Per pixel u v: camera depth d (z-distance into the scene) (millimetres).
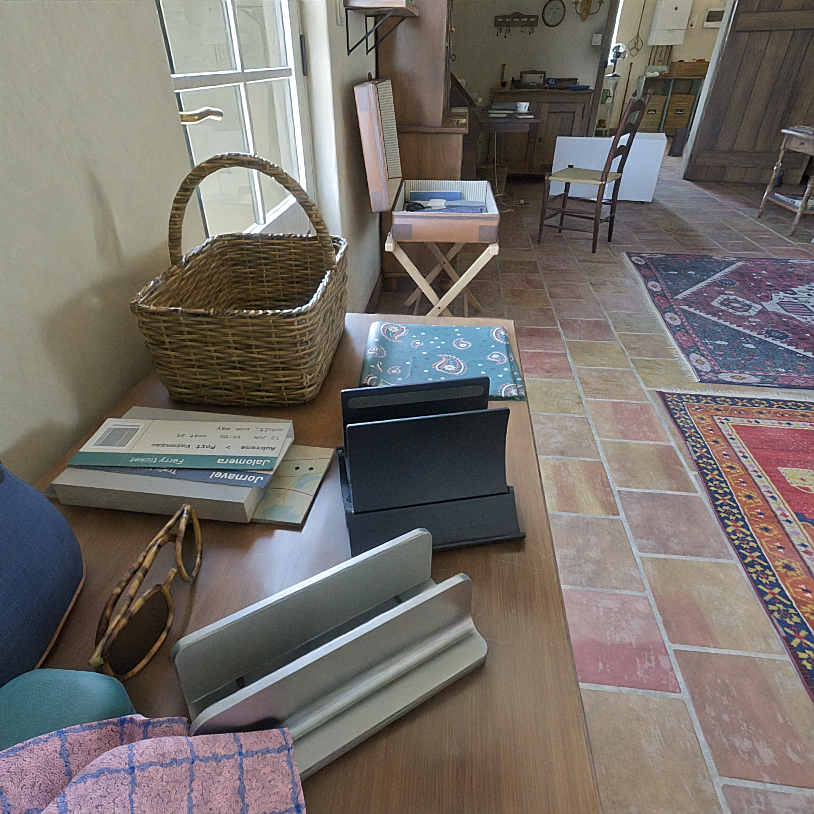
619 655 1205
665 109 8206
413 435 445
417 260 2920
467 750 330
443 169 2662
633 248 3739
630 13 7908
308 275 832
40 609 368
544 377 2239
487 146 5746
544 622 403
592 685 1149
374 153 1897
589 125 5535
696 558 1439
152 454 515
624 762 1027
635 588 1355
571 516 1562
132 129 697
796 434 1897
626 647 1221
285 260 823
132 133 697
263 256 821
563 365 2327
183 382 623
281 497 507
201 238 892
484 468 472
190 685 335
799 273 3276
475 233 2027
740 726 1086
